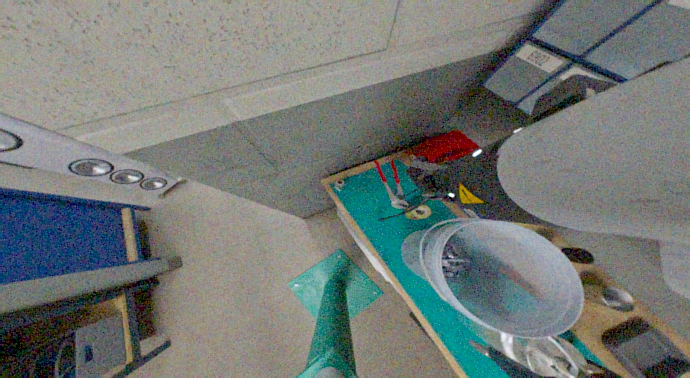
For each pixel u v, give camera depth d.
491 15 0.231
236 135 0.257
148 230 1.322
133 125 0.187
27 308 0.702
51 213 0.899
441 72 0.303
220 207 1.399
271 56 0.175
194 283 1.167
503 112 0.406
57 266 0.813
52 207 0.916
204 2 0.125
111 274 0.847
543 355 0.234
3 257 0.702
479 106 0.442
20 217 0.801
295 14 0.151
